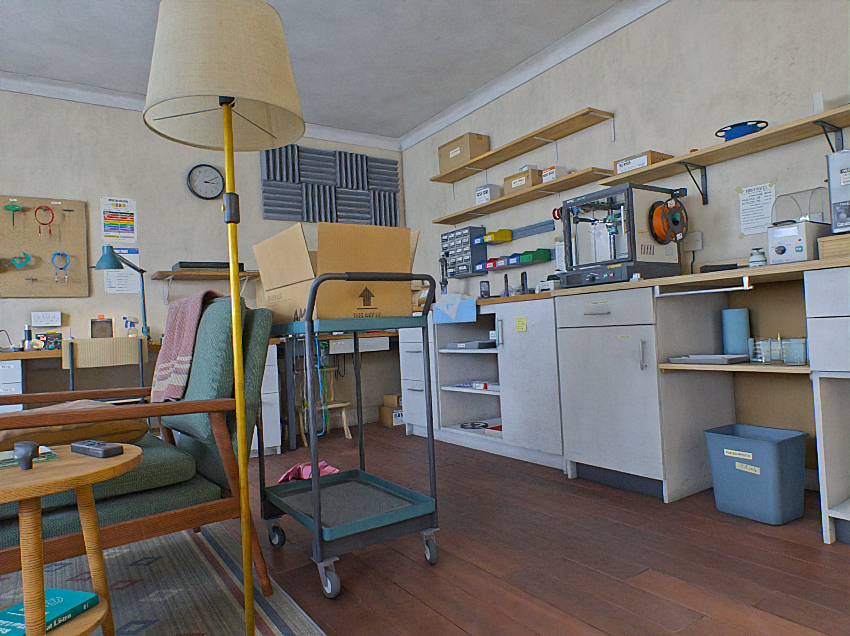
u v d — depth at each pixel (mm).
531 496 2417
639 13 2913
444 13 2933
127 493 1481
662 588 1540
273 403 3540
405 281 1806
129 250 3692
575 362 2584
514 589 1577
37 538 974
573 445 2609
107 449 1114
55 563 1930
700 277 2053
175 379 1764
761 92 2437
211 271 3667
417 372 3796
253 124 1413
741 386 2522
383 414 4409
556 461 2858
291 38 3101
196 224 3934
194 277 3777
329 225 1642
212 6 1121
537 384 2857
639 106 2938
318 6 2812
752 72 2465
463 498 2438
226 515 1541
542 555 1798
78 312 3518
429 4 2845
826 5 2225
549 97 3459
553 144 3444
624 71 3007
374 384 4656
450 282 4375
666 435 2251
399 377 4792
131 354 3059
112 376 3604
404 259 1795
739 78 2512
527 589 1573
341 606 1532
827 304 1738
